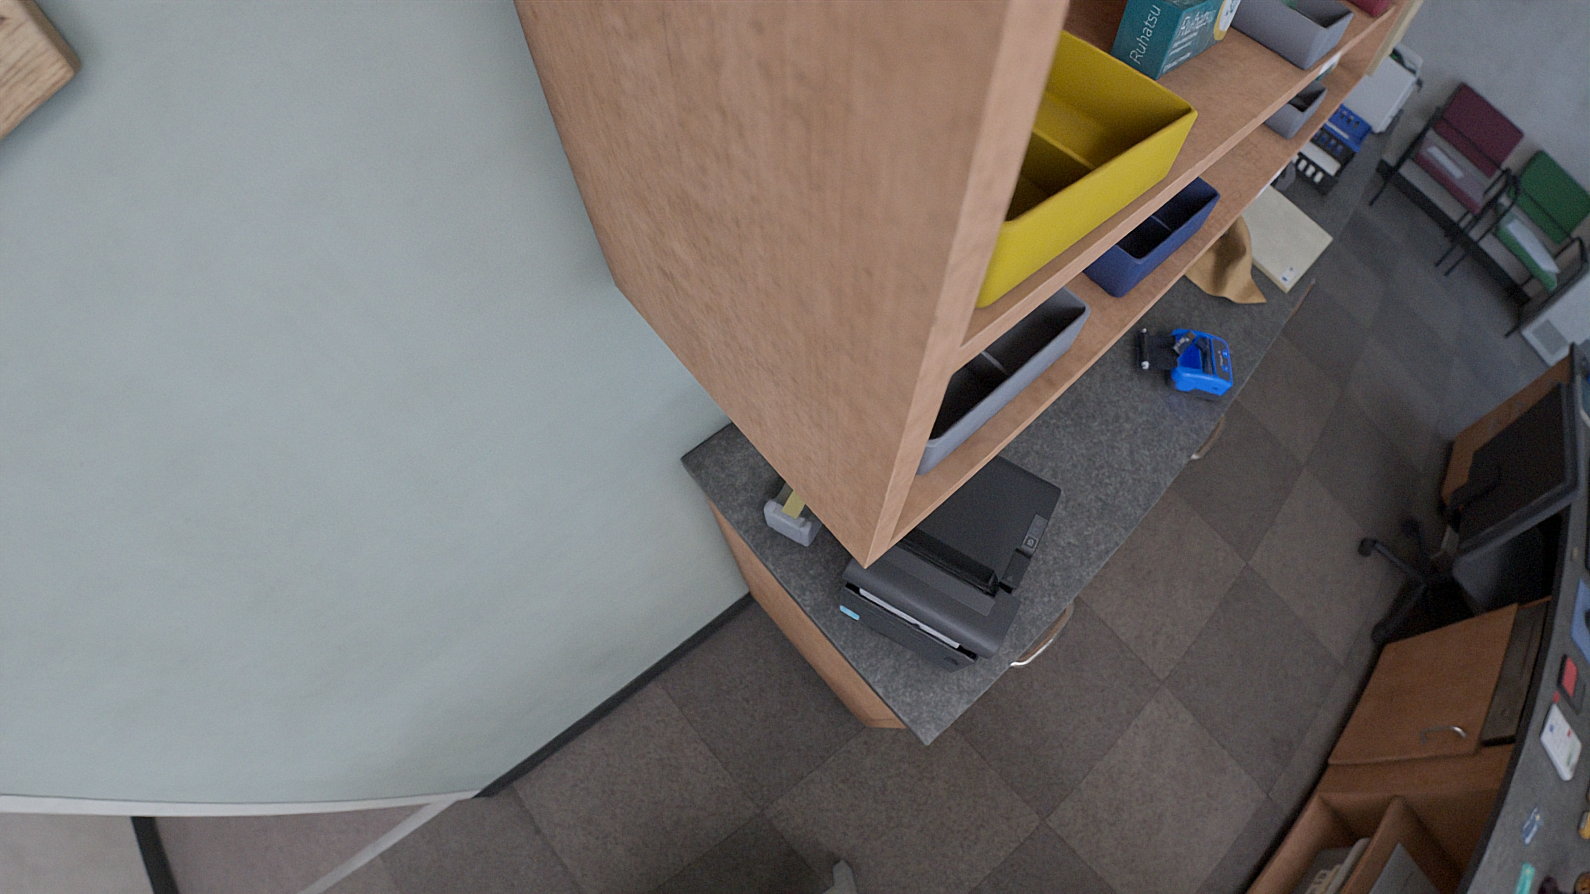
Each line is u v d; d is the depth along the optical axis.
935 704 0.608
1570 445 0.786
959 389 0.396
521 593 0.706
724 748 1.359
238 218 0.221
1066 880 1.183
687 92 0.173
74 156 0.132
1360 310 2.090
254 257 0.241
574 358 0.496
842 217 0.151
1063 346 0.390
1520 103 1.681
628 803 1.283
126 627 0.279
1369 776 1.025
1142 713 1.380
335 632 0.488
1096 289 0.447
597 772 1.316
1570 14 1.203
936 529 0.561
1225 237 0.944
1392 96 1.142
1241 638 1.461
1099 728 1.368
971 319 0.225
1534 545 1.069
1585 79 1.300
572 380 0.513
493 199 0.337
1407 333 2.043
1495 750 0.700
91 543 0.230
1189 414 0.782
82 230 0.153
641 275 0.371
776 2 0.115
